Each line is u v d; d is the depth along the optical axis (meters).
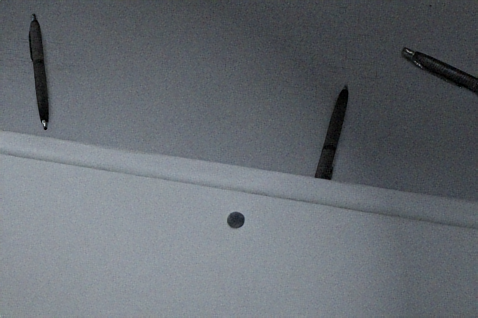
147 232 0.241
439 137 0.507
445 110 0.520
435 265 0.227
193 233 0.240
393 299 0.221
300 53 0.561
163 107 0.541
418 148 0.503
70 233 0.243
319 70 0.550
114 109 0.544
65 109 0.547
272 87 0.544
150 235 0.241
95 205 0.249
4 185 0.256
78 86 0.559
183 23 0.589
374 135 0.512
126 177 0.254
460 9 0.575
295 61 0.557
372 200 0.240
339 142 0.511
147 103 0.545
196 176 0.251
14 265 0.238
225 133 0.523
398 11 0.579
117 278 0.233
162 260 0.235
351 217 0.239
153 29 0.588
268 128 0.523
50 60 0.577
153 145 0.522
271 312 0.222
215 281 0.229
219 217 0.242
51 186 0.255
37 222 0.247
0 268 0.238
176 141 0.523
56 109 0.548
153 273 0.233
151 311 0.225
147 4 0.605
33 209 0.250
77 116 0.543
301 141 0.514
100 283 0.232
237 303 0.225
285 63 0.557
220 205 0.245
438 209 0.236
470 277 0.224
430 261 0.228
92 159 0.259
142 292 0.229
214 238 0.238
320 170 0.488
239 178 0.249
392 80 0.539
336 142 0.502
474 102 0.522
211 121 0.530
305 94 0.538
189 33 0.582
